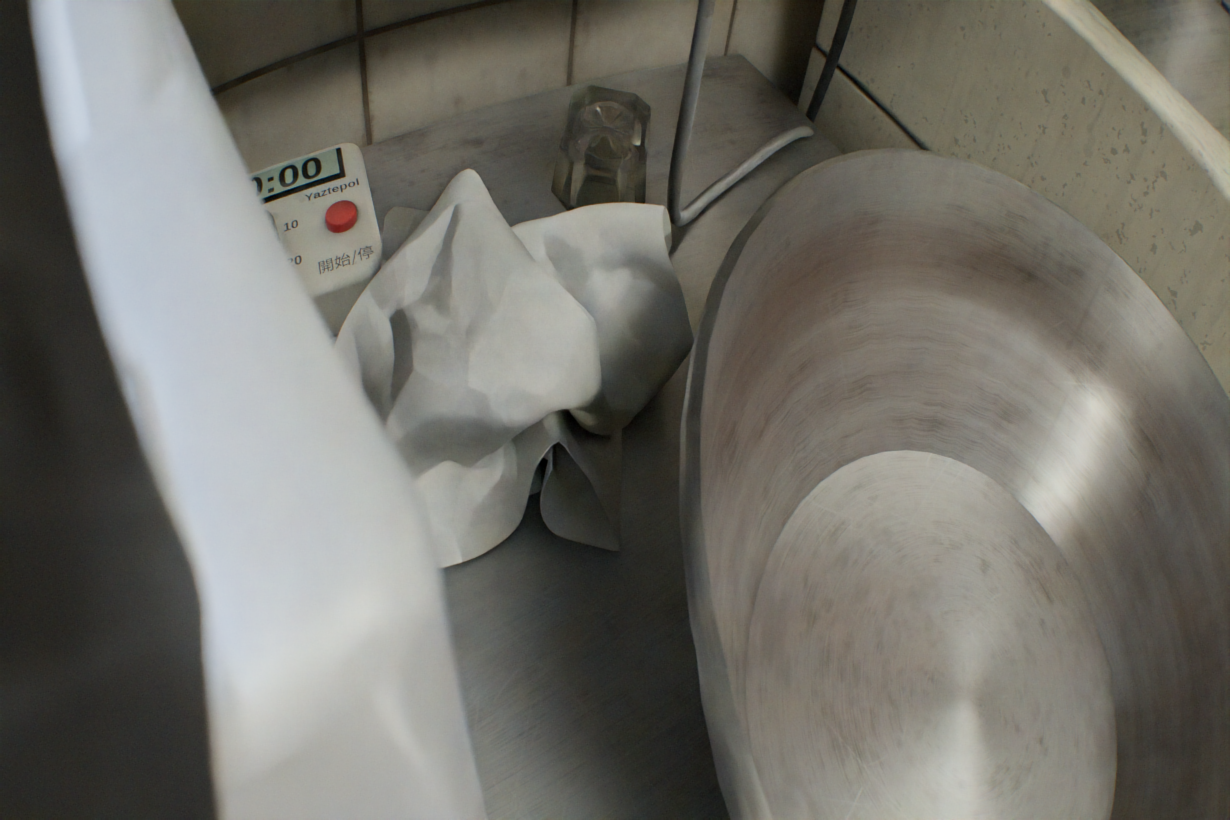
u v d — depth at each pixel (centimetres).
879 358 29.8
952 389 30.8
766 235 21.7
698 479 15.6
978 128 37.7
